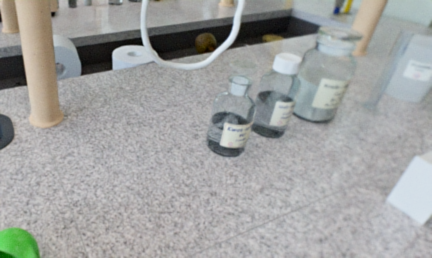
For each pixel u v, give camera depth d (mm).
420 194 406
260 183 471
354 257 371
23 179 475
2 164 503
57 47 844
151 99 678
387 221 415
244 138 500
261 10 1292
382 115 631
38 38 505
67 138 561
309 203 440
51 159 513
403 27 1113
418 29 1096
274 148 541
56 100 584
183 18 1189
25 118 614
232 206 434
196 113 633
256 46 948
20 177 479
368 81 757
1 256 354
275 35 1237
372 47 947
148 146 543
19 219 414
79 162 508
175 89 717
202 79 760
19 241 319
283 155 526
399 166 505
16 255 310
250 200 443
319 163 510
